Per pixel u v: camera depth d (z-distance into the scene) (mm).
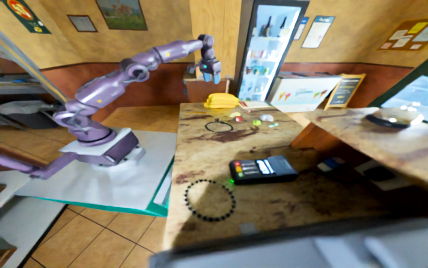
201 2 1089
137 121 2232
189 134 560
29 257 789
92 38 1675
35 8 1334
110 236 884
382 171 292
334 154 419
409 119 273
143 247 839
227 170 399
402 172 211
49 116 1849
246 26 1424
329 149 433
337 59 2330
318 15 1768
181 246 211
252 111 753
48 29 1435
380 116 301
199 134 561
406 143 247
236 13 1165
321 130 402
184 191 339
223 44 1312
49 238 872
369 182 339
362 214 297
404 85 1975
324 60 2314
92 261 780
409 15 1839
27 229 828
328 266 142
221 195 331
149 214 840
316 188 351
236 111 766
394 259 105
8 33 1106
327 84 2077
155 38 1757
